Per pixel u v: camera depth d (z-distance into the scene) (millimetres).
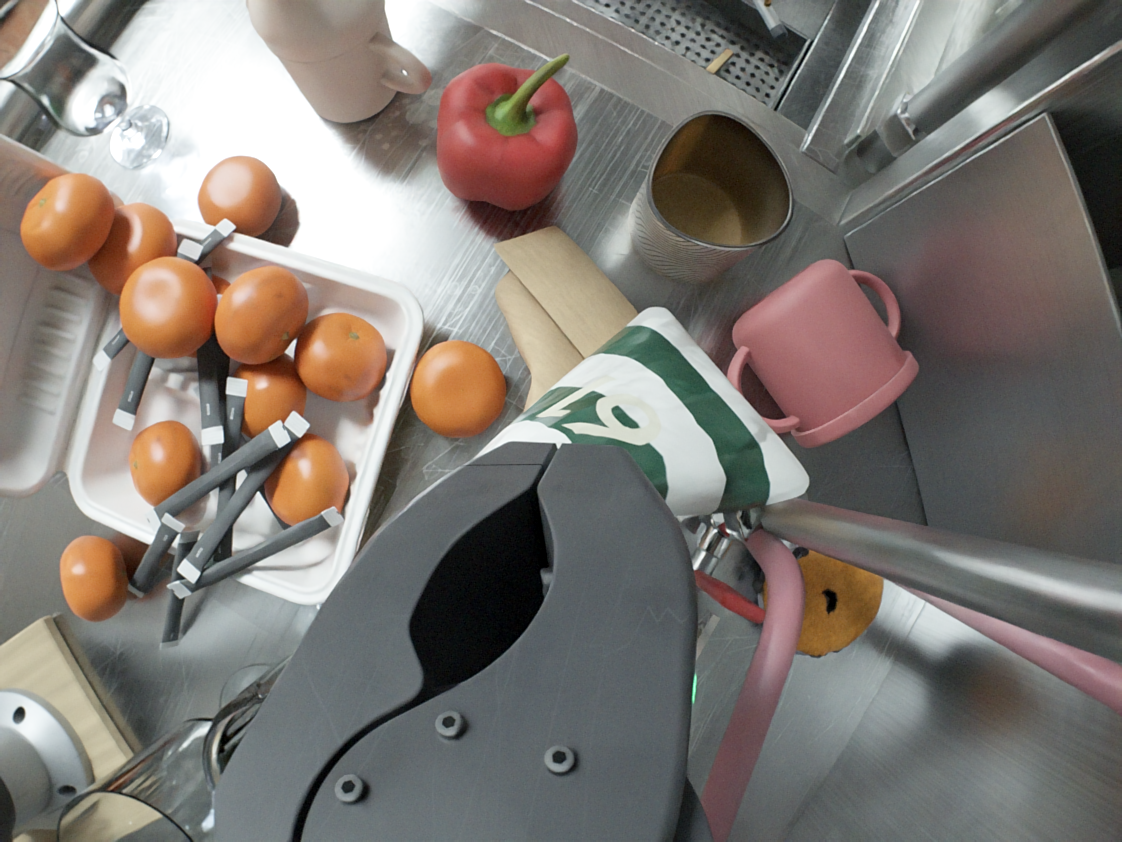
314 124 363
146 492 300
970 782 271
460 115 302
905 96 346
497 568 128
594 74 384
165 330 266
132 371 296
